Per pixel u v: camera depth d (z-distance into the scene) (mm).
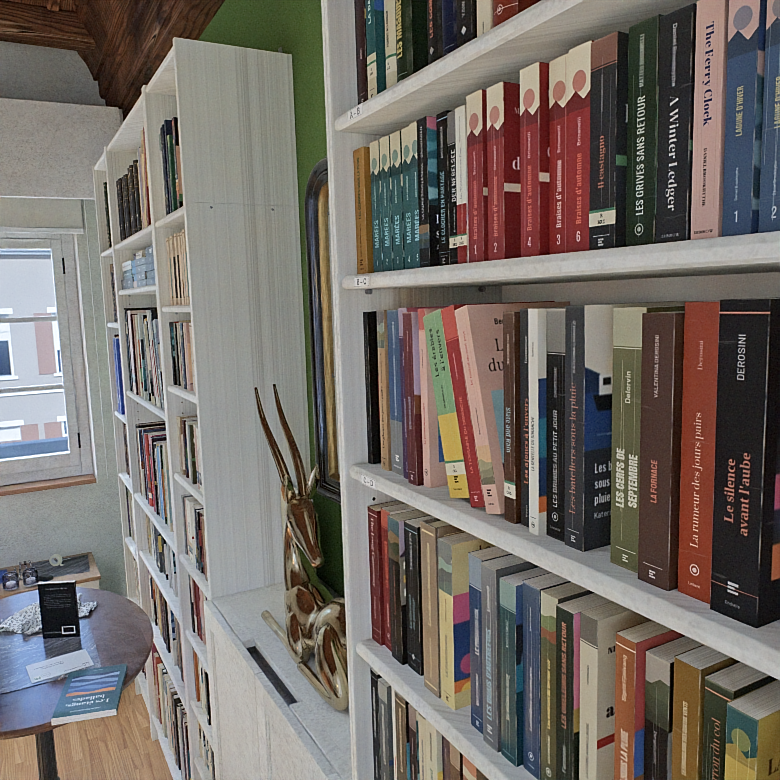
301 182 1721
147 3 2413
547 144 611
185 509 2037
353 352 949
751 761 477
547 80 604
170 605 2289
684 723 536
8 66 3246
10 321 3421
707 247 450
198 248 1638
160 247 1961
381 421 924
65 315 3527
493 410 723
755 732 473
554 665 661
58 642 2170
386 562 954
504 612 714
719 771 513
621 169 539
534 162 613
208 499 1710
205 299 1658
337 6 889
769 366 443
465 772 825
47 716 1781
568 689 639
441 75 692
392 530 918
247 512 1761
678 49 485
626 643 569
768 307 438
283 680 1370
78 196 3123
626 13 551
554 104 597
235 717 1574
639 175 526
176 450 2039
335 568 1749
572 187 582
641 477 540
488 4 663
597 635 608
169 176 1822
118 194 2599
